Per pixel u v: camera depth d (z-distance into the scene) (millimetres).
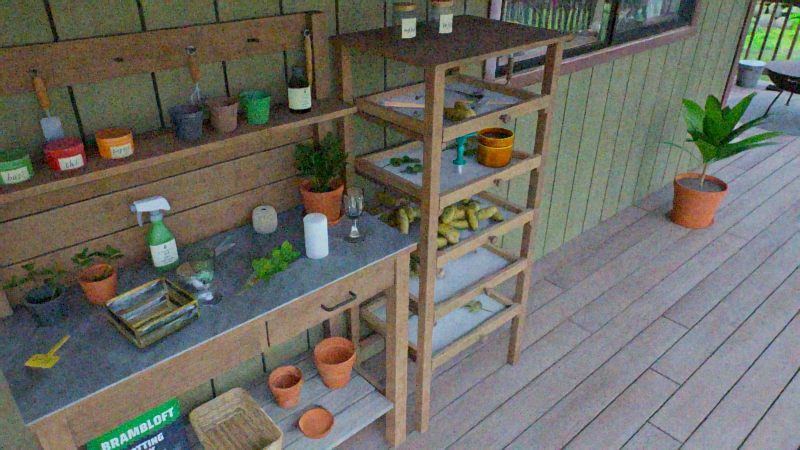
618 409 2365
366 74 2018
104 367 1305
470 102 2002
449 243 2039
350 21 1894
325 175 1760
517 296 2411
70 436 1266
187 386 1439
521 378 2509
